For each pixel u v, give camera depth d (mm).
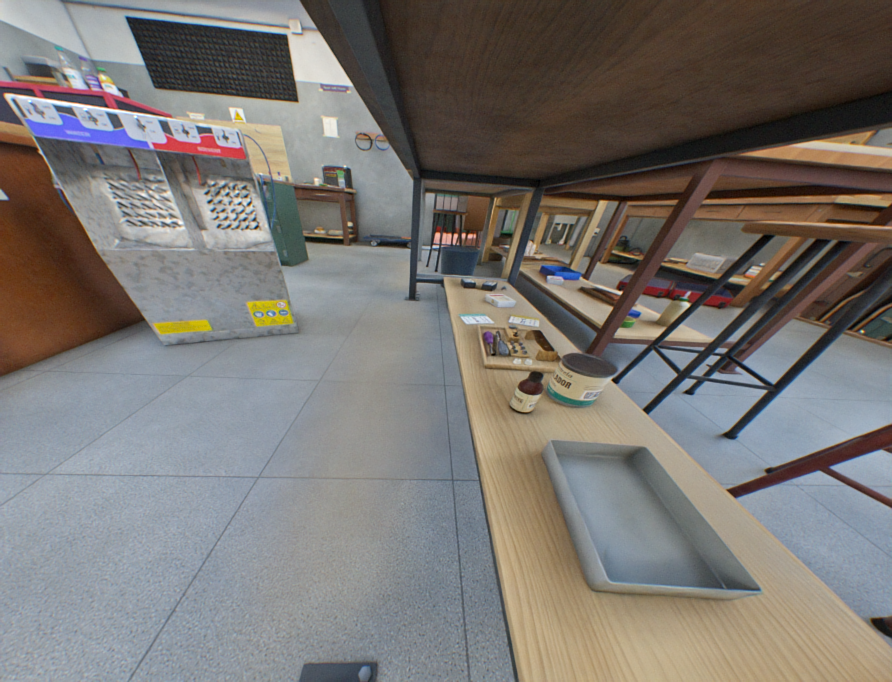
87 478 560
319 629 387
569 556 346
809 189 955
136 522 493
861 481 690
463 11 247
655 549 357
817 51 265
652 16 236
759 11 222
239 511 523
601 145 653
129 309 1173
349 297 1736
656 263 848
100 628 373
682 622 296
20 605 388
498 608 420
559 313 1736
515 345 831
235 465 610
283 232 2216
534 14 244
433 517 537
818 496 642
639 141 598
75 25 2777
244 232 1087
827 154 649
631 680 256
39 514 494
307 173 3643
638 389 1003
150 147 770
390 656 368
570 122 512
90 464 589
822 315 1886
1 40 2325
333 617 399
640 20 242
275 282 1054
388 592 429
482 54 313
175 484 562
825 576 491
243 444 663
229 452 640
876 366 1333
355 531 505
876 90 325
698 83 340
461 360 778
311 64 2986
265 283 1043
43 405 732
